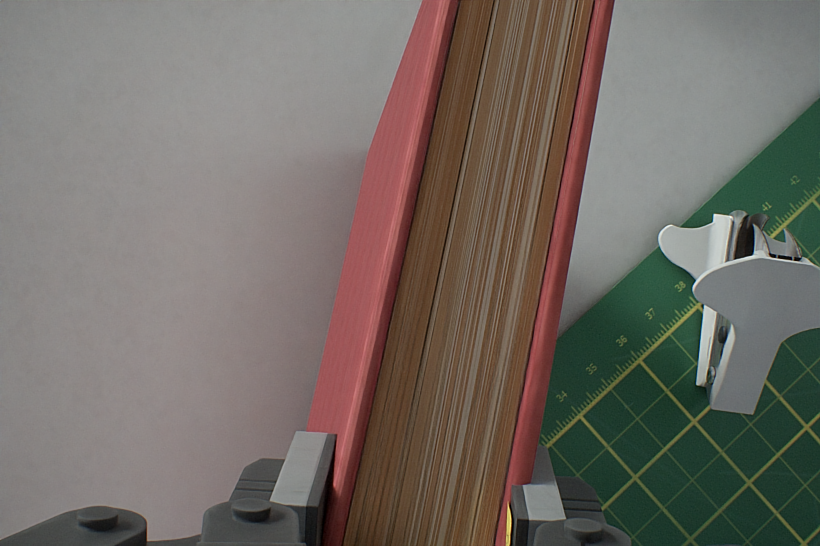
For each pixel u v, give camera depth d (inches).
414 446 7.41
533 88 7.67
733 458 15.79
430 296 7.49
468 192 7.57
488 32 7.67
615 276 15.95
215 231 15.51
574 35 7.72
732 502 15.75
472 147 7.60
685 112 16.21
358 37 15.88
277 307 15.51
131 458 15.20
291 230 15.60
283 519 6.48
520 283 7.55
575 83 7.69
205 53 15.68
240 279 15.50
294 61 15.78
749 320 14.43
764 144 16.28
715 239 15.71
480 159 7.60
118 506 15.14
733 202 16.06
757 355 14.67
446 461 7.42
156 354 15.33
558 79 7.69
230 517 6.47
